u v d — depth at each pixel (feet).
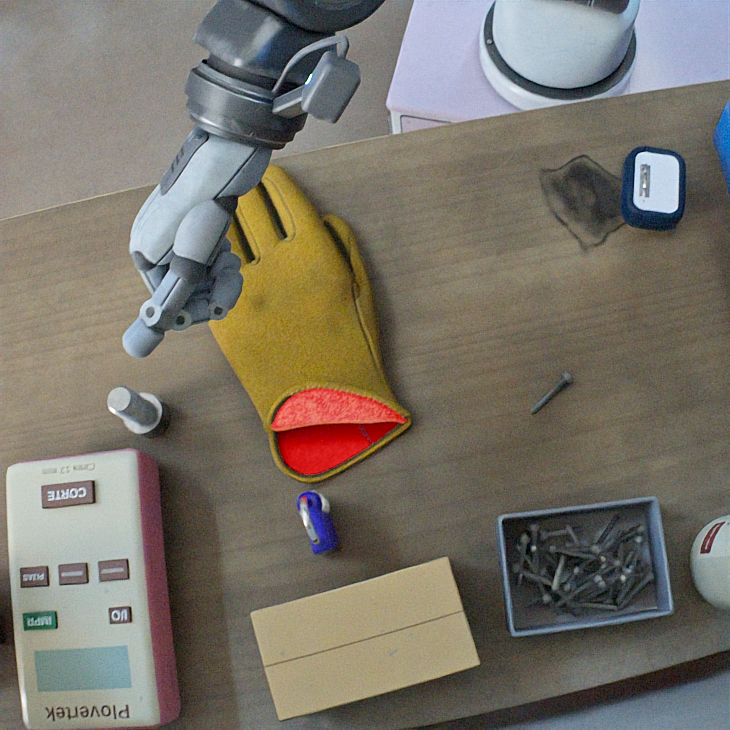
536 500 1.846
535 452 1.883
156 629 1.626
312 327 1.906
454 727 1.943
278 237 1.985
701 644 1.729
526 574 1.729
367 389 1.885
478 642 1.740
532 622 1.744
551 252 2.051
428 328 1.986
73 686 1.553
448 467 1.873
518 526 1.817
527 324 1.988
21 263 2.053
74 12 5.780
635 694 1.840
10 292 2.026
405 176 2.126
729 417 1.905
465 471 1.869
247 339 1.896
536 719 1.824
